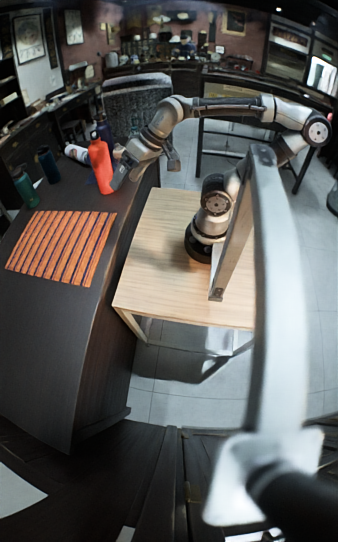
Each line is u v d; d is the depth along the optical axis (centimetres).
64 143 216.4
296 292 11.2
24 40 90.3
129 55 365.8
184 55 334.3
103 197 74.4
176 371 111.6
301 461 5.8
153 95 162.6
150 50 355.2
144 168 49.5
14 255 59.6
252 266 66.4
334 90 354.6
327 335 118.9
